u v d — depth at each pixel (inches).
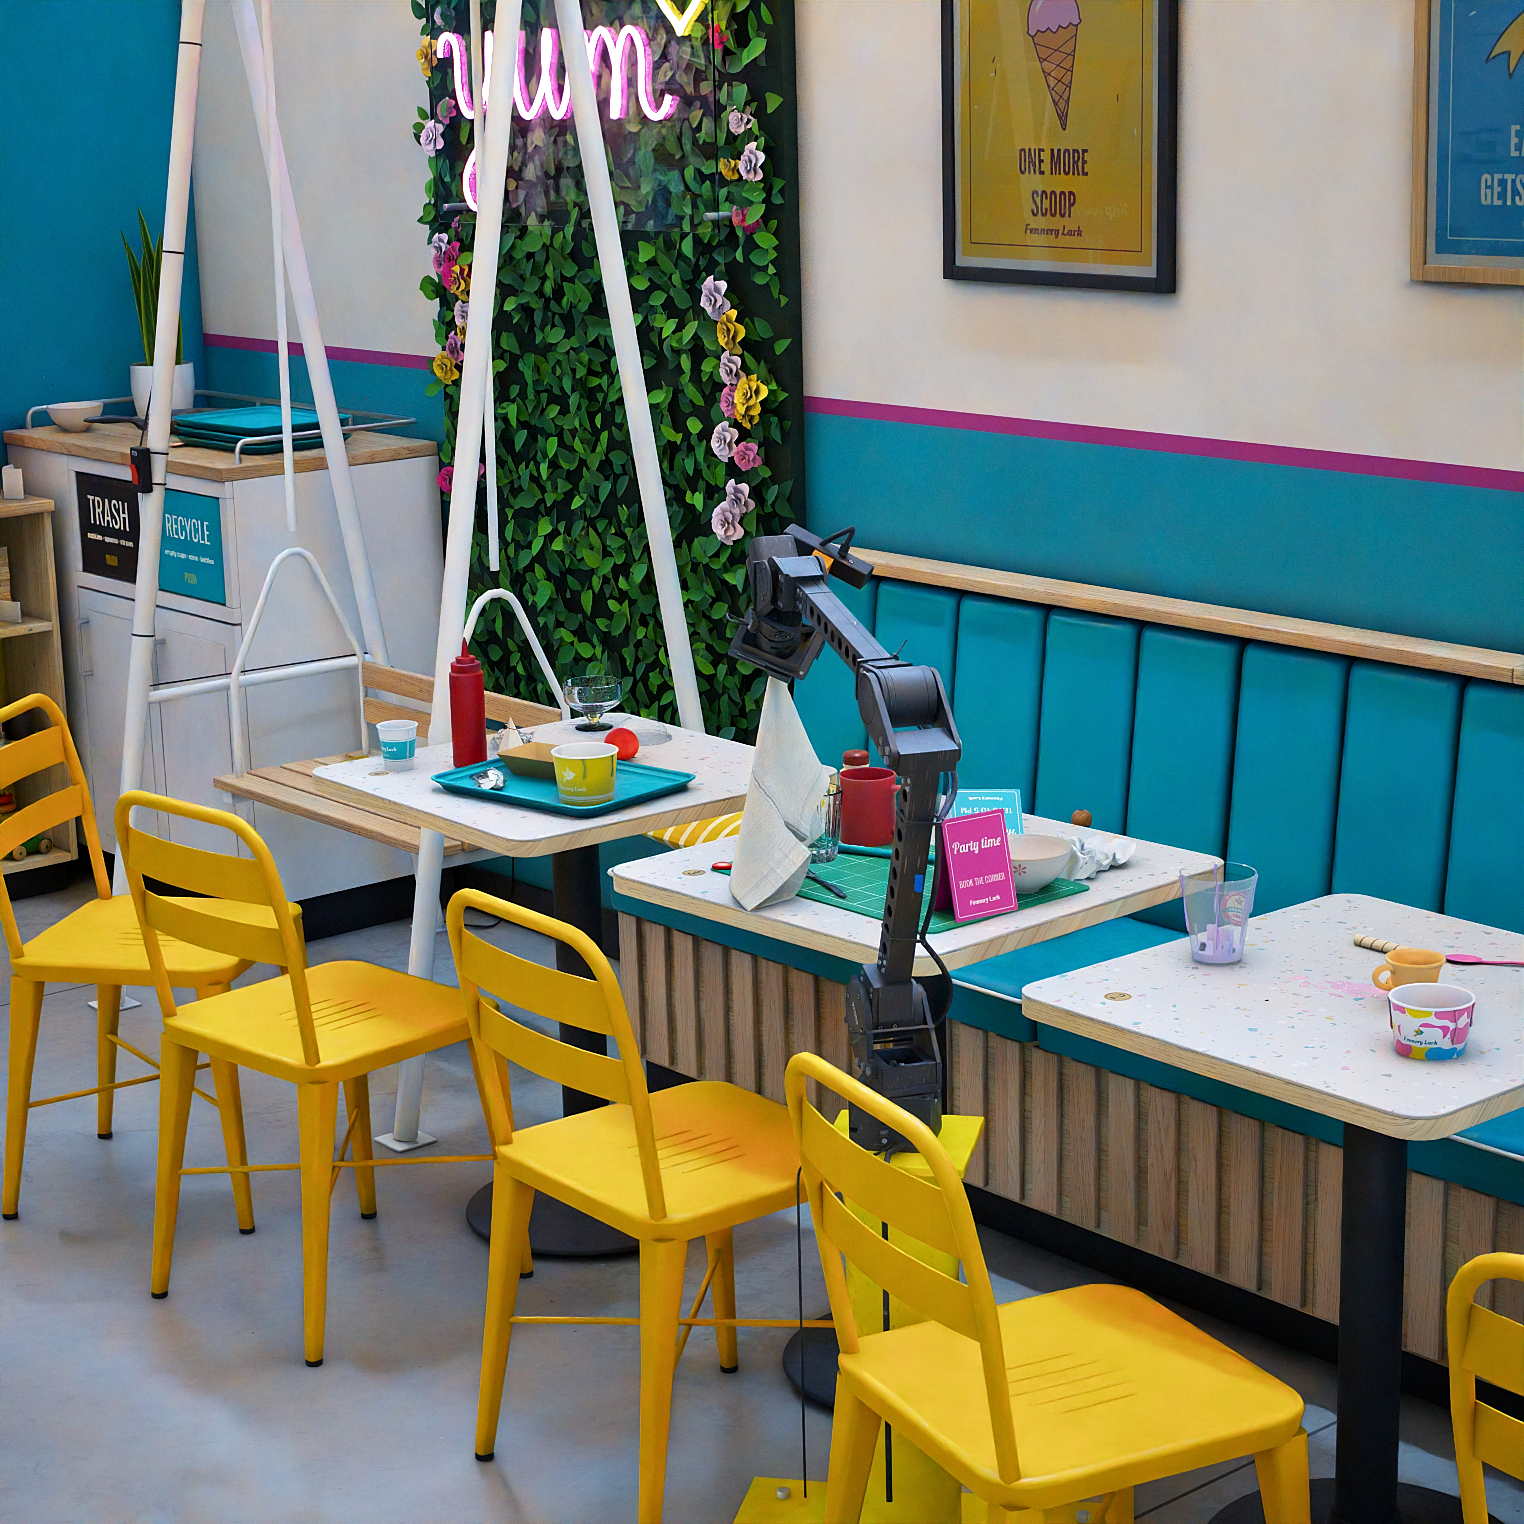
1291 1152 163.32
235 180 272.44
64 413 264.55
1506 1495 151.17
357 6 252.29
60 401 273.33
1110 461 193.77
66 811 199.81
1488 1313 101.87
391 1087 216.43
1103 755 192.78
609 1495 153.92
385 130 252.16
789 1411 162.96
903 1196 116.28
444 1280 181.79
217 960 188.29
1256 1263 166.84
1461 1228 154.93
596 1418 162.73
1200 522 188.64
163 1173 178.57
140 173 274.80
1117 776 192.11
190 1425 163.10
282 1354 171.87
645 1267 145.11
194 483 244.04
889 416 209.47
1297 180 178.01
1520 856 168.41
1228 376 184.80
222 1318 177.04
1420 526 175.33
